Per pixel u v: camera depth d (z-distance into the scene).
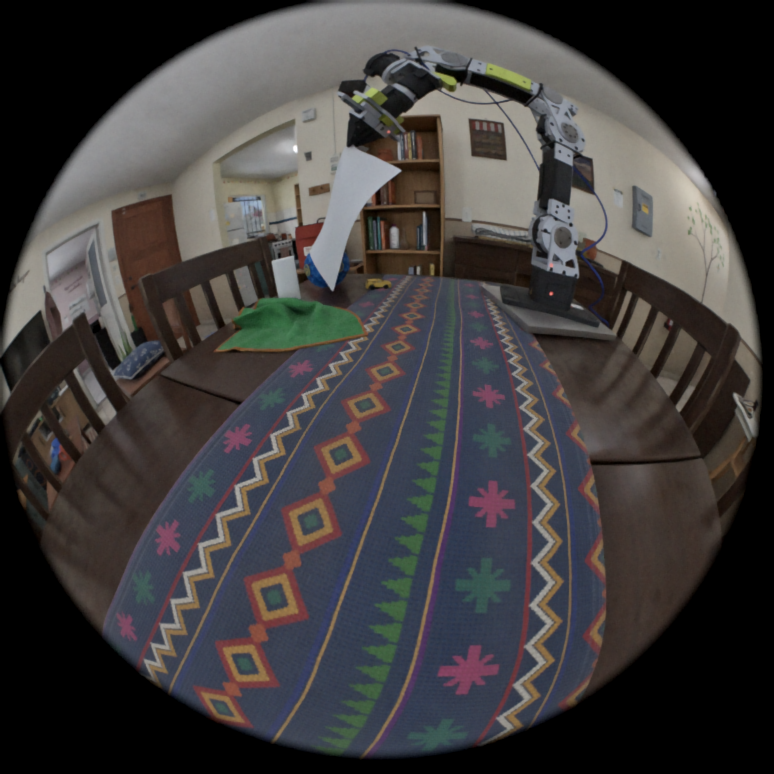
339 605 0.080
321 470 0.152
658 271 0.839
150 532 0.088
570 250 0.282
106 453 0.137
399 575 0.094
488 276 1.250
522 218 1.219
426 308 0.398
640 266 0.938
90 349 0.170
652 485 0.089
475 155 1.030
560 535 0.093
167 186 1.465
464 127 0.911
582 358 0.255
